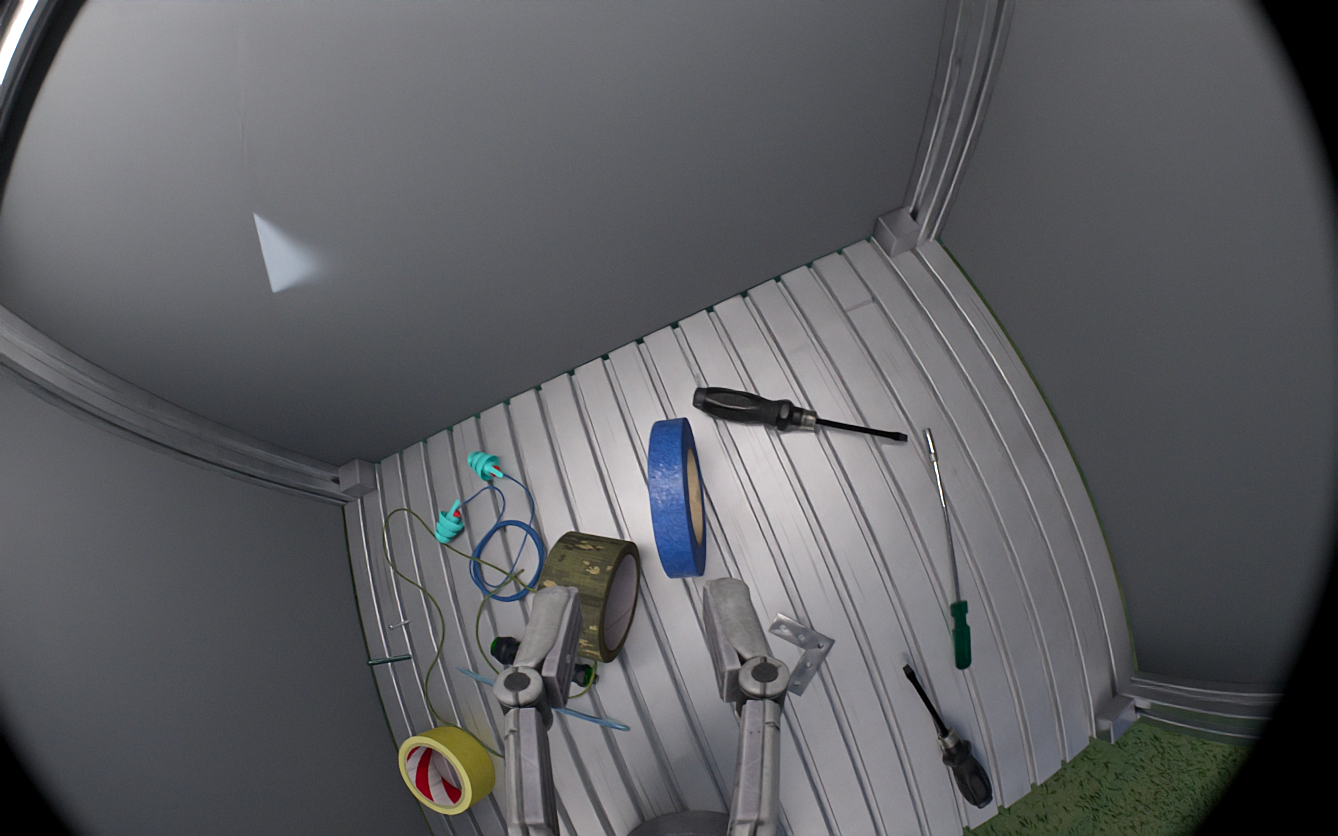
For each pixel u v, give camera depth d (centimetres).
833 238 44.6
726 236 39.0
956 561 31.6
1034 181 25.5
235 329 26.1
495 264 32.6
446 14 16.1
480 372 44.2
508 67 20.1
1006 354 36.8
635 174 29.8
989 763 22.1
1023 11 16.4
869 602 32.9
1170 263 14.0
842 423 38.3
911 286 42.8
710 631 10.8
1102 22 10.4
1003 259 34.0
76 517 14.6
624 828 28.7
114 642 13.3
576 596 12.0
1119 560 23.6
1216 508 10.9
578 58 20.9
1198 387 13.2
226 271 21.9
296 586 38.1
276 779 20.3
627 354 48.8
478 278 33.2
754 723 7.0
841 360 42.1
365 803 27.2
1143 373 19.3
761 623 34.9
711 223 36.9
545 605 11.3
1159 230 14.1
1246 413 8.1
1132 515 21.9
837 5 20.8
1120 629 21.0
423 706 38.5
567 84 22.2
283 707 27.1
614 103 24.3
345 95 17.4
